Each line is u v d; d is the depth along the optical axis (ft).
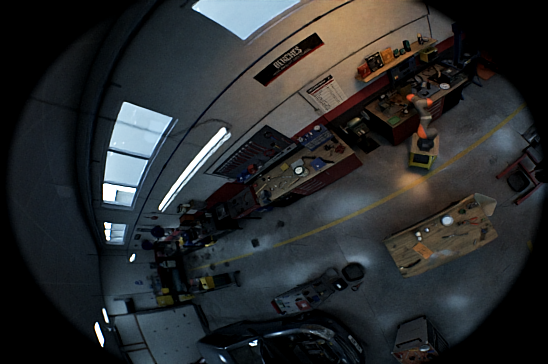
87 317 3.520
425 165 6.867
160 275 19.478
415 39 3.517
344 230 9.469
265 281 12.049
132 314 11.835
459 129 5.932
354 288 7.845
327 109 7.043
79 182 5.587
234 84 4.798
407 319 5.074
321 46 3.985
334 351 4.695
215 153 7.781
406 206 7.519
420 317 4.482
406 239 5.139
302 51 4.094
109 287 12.670
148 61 2.950
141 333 10.401
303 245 10.940
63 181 3.655
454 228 4.021
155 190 8.764
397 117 6.079
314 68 4.869
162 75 3.571
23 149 1.129
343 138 9.722
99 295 9.168
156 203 10.074
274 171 10.325
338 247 9.382
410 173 7.717
